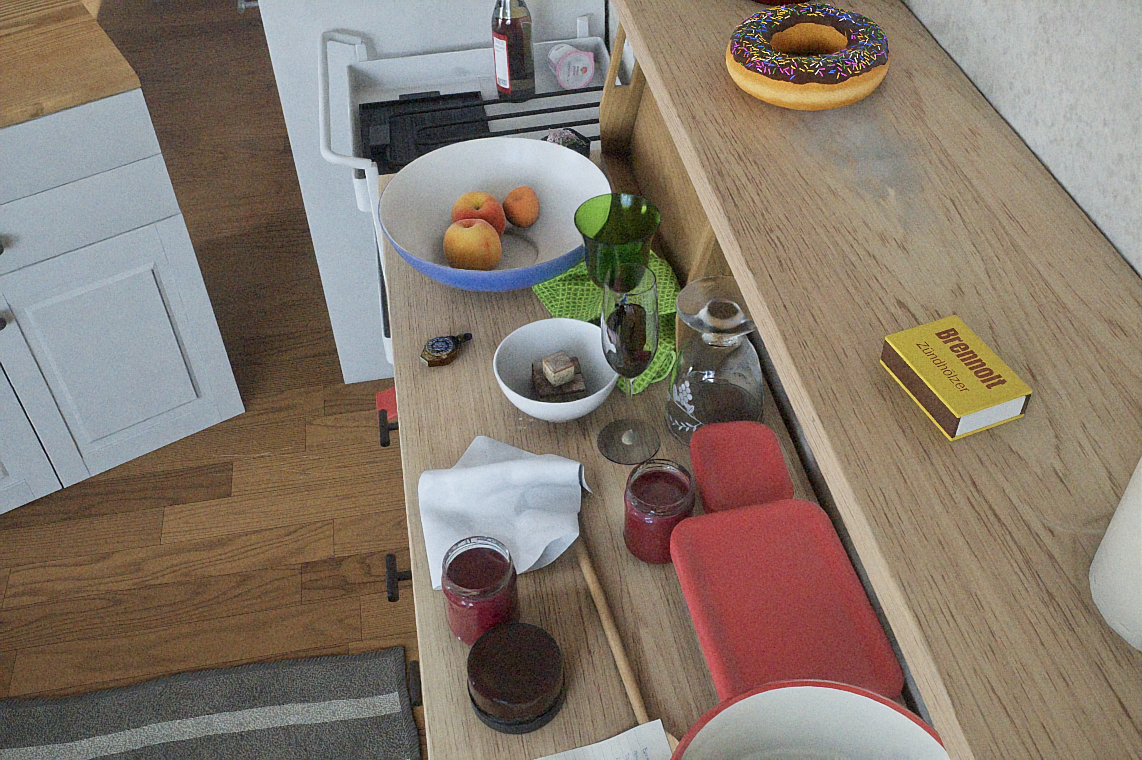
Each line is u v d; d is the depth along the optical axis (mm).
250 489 2264
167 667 1973
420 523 1159
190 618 2045
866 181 666
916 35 794
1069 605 451
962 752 414
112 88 1869
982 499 491
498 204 1442
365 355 2431
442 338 1337
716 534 1037
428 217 1474
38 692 1944
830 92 704
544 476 1131
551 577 1106
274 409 2426
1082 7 618
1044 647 437
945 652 437
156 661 1982
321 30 1926
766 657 943
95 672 1969
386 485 2262
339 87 2002
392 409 2210
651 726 976
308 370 2512
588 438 1239
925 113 719
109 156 1932
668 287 1347
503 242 1486
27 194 1892
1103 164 619
